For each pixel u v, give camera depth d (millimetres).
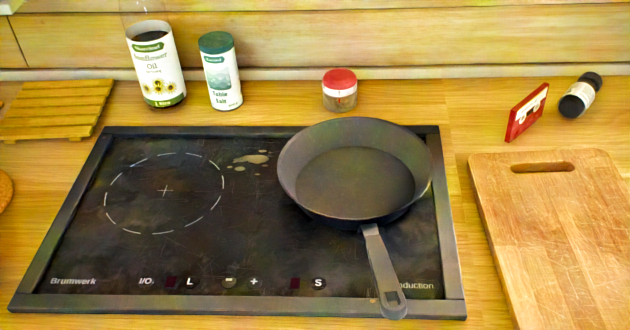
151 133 1037
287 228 866
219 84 1058
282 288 787
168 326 757
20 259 852
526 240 808
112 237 870
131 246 855
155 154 1007
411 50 1116
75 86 1150
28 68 1198
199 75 1170
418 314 739
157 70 1032
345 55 1130
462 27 1081
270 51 1134
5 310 788
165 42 1013
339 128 981
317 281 791
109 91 1138
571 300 735
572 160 923
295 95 1125
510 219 838
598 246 795
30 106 1107
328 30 1098
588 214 839
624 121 1019
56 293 800
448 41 1100
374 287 781
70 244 864
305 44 1120
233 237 858
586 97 1010
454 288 764
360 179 930
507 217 841
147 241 861
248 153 998
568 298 737
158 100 1071
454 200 899
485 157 938
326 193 910
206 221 884
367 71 1142
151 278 809
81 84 1151
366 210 879
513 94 1093
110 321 767
